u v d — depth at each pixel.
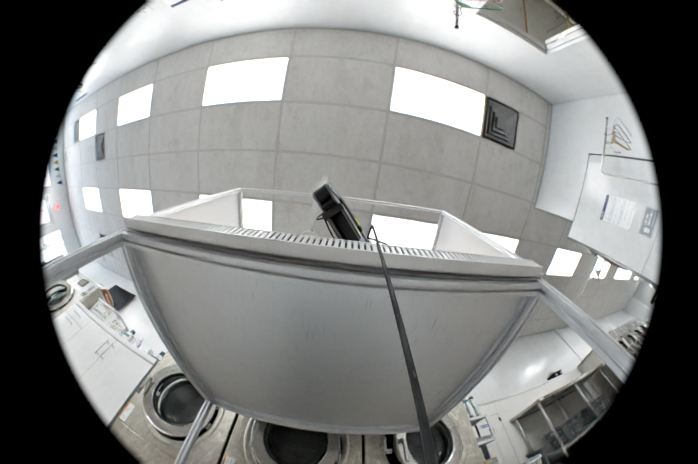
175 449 0.468
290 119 1.918
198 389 0.632
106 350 0.724
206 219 0.803
